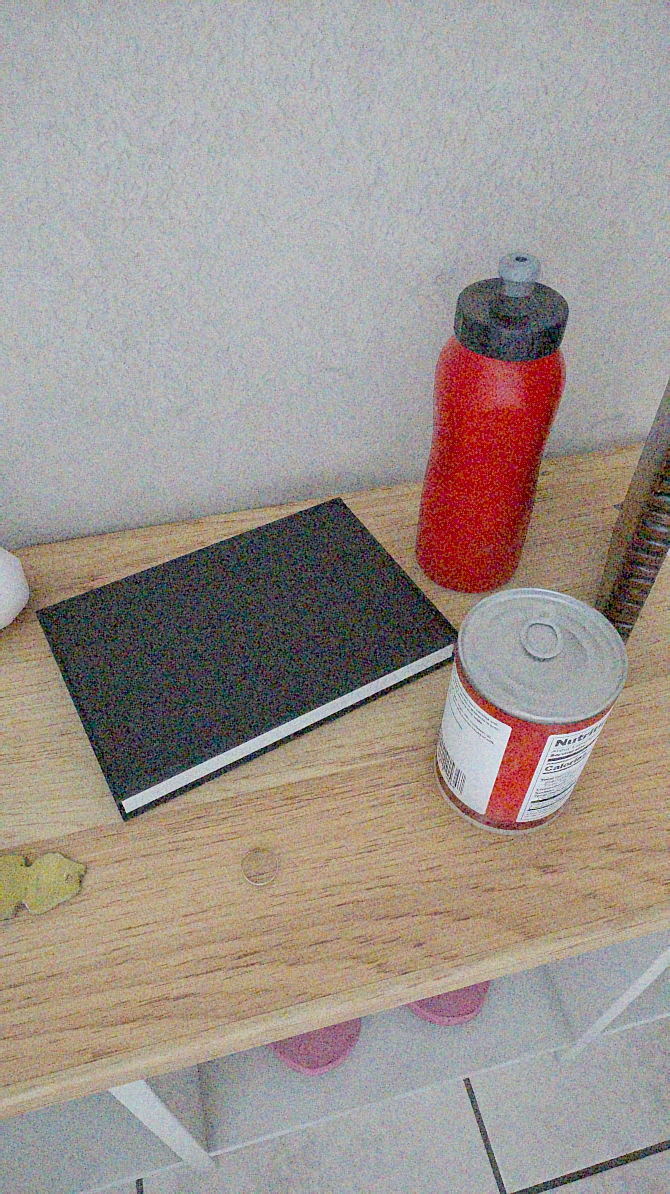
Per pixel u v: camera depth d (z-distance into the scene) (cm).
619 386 60.0
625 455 61.9
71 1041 34.2
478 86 41.9
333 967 36.3
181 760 40.7
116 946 36.9
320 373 52.4
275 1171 67.5
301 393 53.2
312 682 44.0
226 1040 34.4
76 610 47.5
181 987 35.7
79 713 42.7
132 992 35.5
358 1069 65.9
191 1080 60.1
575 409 60.6
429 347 53.1
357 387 54.0
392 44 39.5
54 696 46.4
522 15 40.0
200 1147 58.2
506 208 47.3
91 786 42.5
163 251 44.0
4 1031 34.5
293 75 39.4
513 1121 70.0
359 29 38.6
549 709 33.2
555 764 35.4
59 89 37.3
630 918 37.8
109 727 42.0
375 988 35.7
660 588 52.3
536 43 41.1
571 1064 73.0
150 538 55.5
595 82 43.3
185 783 42.0
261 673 44.4
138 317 46.5
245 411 53.1
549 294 40.8
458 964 36.4
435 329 52.2
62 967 36.3
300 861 39.7
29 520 55.2
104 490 54.9
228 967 36.3
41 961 36.4
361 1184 66.9
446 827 40.9
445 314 51.6
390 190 44.8
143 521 57.9
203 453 54.8
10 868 38.5
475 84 41.8
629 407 61.9
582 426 62.1
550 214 48.3
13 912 37.5
